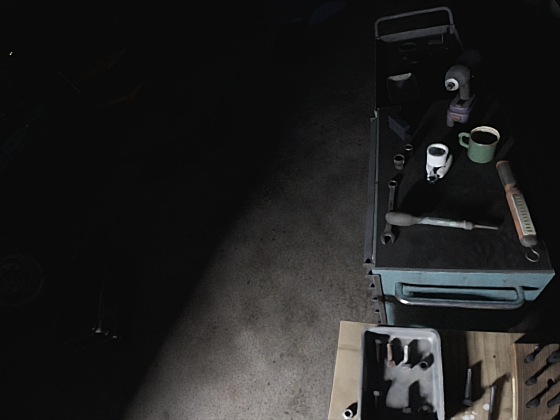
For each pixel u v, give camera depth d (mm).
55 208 3829
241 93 3825
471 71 880
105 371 2104
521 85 2297
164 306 2272
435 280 838
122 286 2362
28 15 7263
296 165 2677
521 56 2494
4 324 2197
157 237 2764
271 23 4979
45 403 2102
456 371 736
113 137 4452
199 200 2865
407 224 882
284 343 1797
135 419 1812
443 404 671
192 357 1947
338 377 836
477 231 817
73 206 3675
